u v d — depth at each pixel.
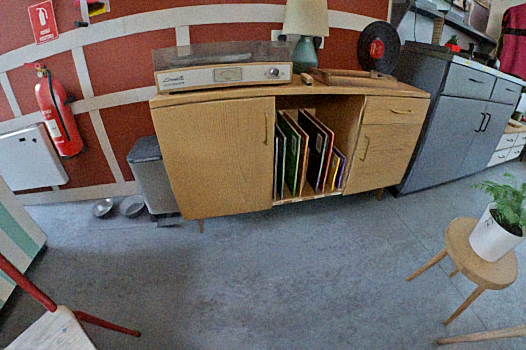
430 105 0.850
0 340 0.387
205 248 0.940
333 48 1.015
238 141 0.715
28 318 0.496
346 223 1.064
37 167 0.883
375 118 0.783
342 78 0.691
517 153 1.405
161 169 0.893
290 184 0.980
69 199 1.138
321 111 1.111
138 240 0.950
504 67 1.077
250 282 0.802
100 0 0.607
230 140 0.707
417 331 0.559
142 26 0.762
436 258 0.614
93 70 0.802
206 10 0.794
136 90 0.916
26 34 0.585
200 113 0.632
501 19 1.017
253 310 0.700
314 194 0.985
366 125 0.796
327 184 1.045
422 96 0.781
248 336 0.614
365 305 0.688
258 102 0.654
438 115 0.843
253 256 0.911
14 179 0.866
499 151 1.298
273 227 1.056
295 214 1.131
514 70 0.989
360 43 0.993
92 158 1.044
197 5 0.776
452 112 0.855
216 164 0.746
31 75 0.694
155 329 0.603
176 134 0.650
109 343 0.520
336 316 0.665
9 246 0.552
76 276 0.722
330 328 0.628
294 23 0.735
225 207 0.870
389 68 0.876
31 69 0.679
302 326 0.642
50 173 0.929
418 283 0.730
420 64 0.851
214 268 0.853
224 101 0.628
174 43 0.849
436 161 1.039
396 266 0.820
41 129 0.808
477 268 0.426
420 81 0.879
